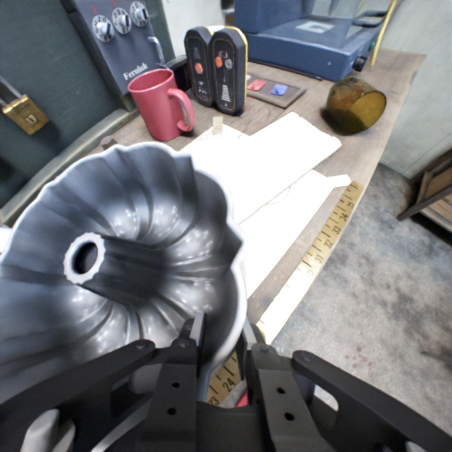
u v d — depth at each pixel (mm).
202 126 323
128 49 257
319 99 332
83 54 249
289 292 183
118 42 238
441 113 831
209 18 427
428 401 672
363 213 1162
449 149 910
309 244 205
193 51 261
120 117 346
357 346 830
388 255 1016
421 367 729
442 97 787
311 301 967
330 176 244
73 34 222
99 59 250
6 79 199
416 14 677
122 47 248
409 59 411
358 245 1071
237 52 217
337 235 204
